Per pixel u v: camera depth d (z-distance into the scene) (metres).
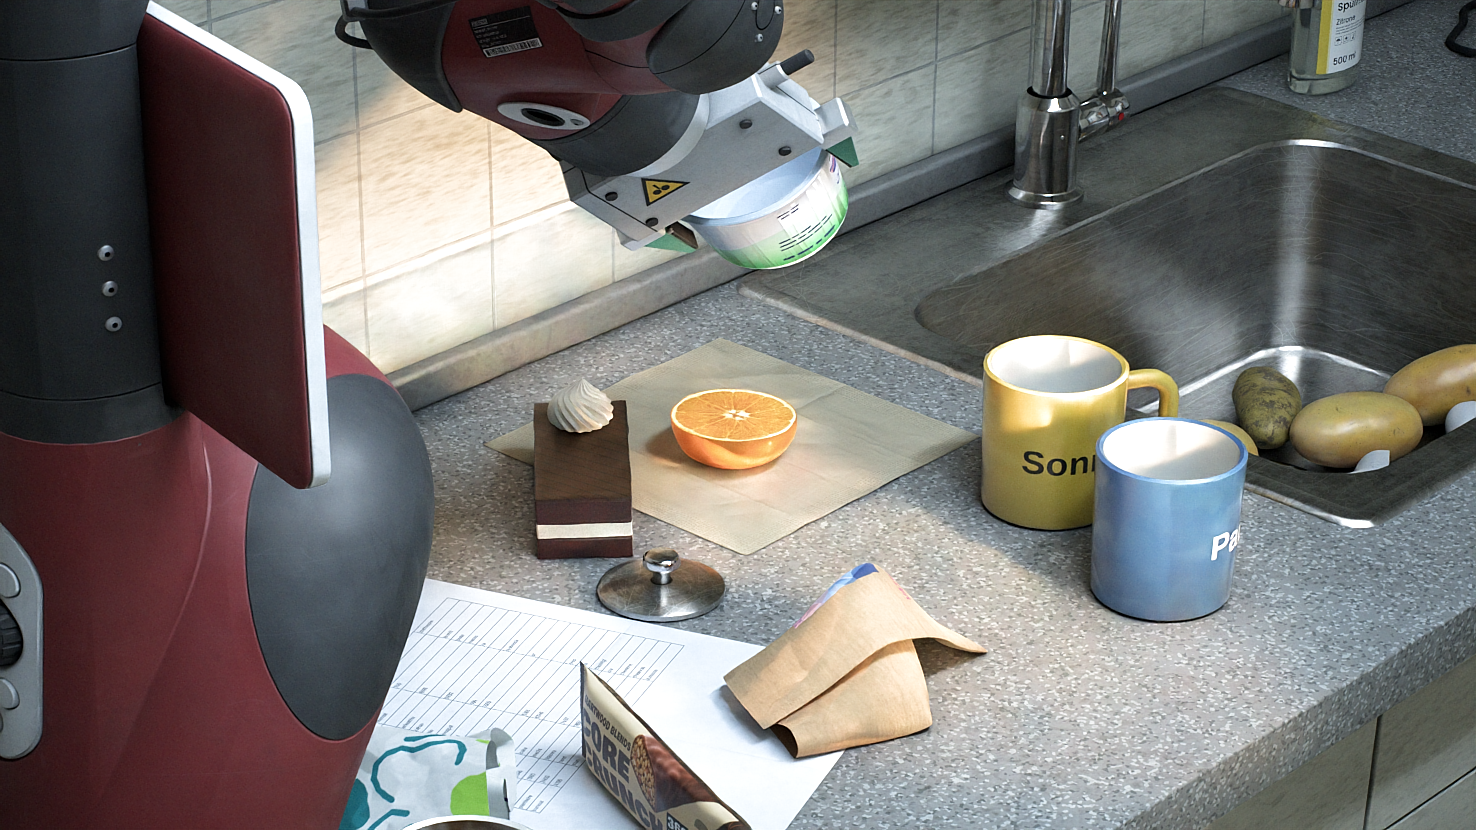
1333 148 2.521
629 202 1.729
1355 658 1.876
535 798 1.750
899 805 1.747
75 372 1.261
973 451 2.090
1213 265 2.515
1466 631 1.934
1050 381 2.034
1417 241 2.498
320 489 1.335
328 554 1.329
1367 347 2.556
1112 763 1.782
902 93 2.385
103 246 1.240
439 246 2.115
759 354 2.204
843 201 1.802
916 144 2.416
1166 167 2.477
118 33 1.207
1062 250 2.380
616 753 1.718
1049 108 2.378
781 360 2.196
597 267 2.225
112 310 1.254
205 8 1.914
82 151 1.220
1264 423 2.430
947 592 1.939
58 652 1.313
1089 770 1.776
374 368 1.400
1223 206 2.503
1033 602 1.929
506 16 1.522
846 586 1.822
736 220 1.757
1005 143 2.464
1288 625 1.907
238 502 1.330
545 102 1.567
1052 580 1.951
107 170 1.228
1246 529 2.005
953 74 2.418
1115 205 2.415
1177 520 1.873
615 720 1.717
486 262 2.150
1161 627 1.905
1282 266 2.564
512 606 1.922
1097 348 2.012
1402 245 2.508
